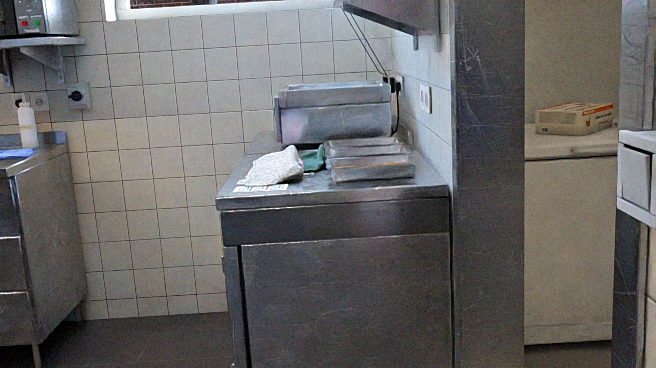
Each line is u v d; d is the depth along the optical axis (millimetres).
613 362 806
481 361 1787
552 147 2520
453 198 1747
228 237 1833
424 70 2168
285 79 3115
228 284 1864
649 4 672
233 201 1813
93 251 3266
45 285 2803
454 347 1928
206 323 3208
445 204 1825
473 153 1672
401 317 1890
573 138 2609
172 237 3259
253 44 3080
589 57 3119
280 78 3113
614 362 804
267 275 1857
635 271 734
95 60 3082
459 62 1626
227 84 3114
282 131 2546
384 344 1905
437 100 1964
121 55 3079
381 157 2032
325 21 3065
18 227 2617
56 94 3110
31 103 3107
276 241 1838
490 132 1662
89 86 3096
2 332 2695
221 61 3093
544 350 2739
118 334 3141
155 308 3331
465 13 1603
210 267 3293
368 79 3121
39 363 2792
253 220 1825
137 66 3090
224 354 2872
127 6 3201
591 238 2602
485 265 1732
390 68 3113
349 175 1894
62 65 3070
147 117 3139
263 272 1855
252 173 1987
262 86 3119
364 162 2031
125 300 3320
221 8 3199
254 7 3201
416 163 1882
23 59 3075
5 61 3061
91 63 3084
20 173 2633
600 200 2571
